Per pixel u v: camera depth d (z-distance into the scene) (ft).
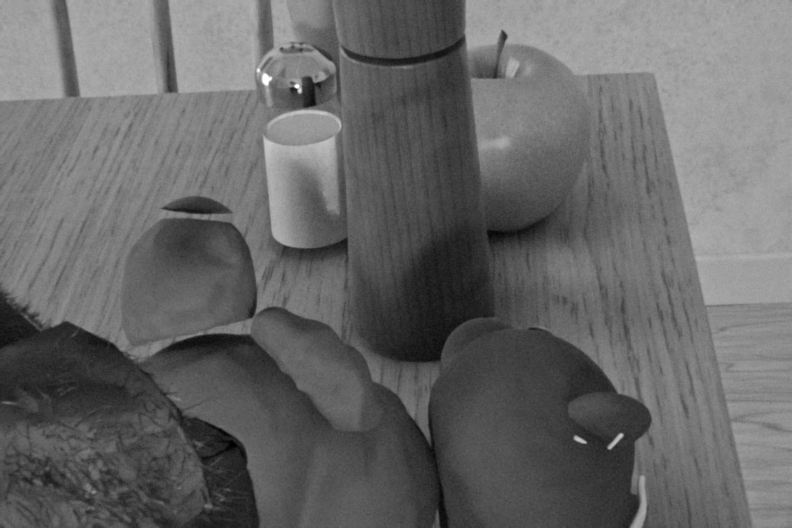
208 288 1.356
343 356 1.346
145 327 1.364
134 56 5.908
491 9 5.731
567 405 1.369
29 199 2.306
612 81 2.511
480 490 1.348
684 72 5.824
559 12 5.724
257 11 3.181
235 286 1.380
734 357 6.003
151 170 2.358
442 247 1.790
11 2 5.817
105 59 5.921
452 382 1.396
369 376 1.357
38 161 2.413
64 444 0.429
